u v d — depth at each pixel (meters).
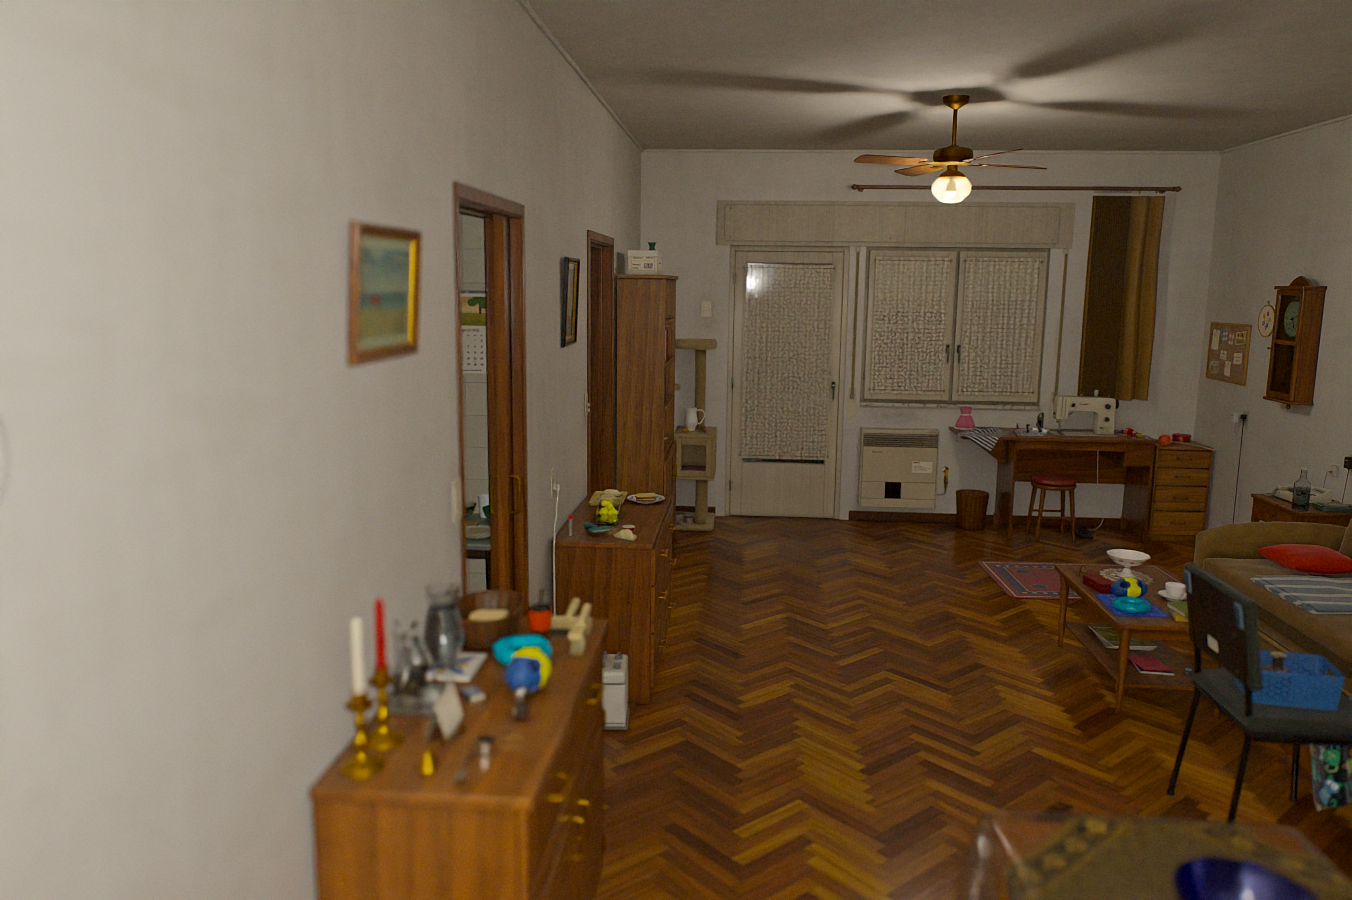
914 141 6.865
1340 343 5.650
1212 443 7.171
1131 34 3.905
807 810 3.461
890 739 4.012
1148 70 4.543
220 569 1.594
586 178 5.019
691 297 7.582
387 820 1.903
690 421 7.418
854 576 6.253
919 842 3.271
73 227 1.229
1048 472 7.541
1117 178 7.226
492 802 1.868
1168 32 3.868
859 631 5.260
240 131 1.623
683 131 6.549
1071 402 7.192
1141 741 4.023
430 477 2.646
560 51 4.223
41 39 1.166
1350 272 5.572
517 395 3.699
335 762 1.995
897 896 2.980
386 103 2.265
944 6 3.549
